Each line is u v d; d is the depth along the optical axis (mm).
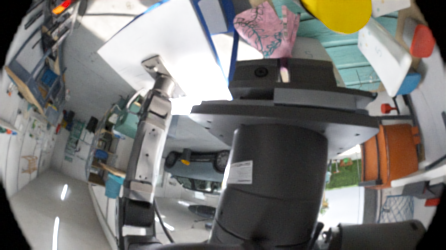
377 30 89
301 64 60
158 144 281
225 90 414
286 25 99
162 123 298
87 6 451
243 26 220
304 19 193
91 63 1166
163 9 182
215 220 62
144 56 297
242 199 52
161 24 215
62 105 1986
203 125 87
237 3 698
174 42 262
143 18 194
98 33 792
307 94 52
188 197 8547
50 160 2330
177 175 4866
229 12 670
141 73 358
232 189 59
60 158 2883
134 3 626
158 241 153
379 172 258
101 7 540
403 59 55
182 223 3573
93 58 1094
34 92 404
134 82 399
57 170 2602
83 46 872
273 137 56
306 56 196
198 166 4481
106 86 1675
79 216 1290
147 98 287
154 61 304
